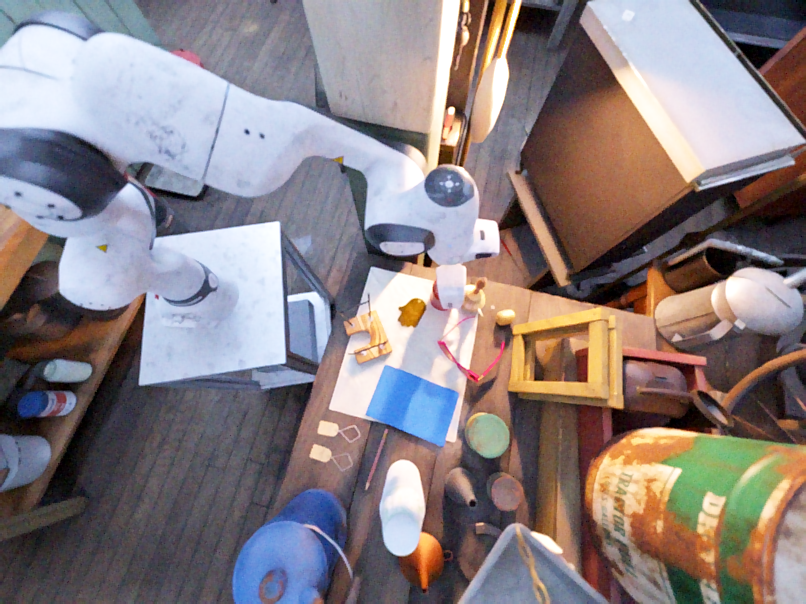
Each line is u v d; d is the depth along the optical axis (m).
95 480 1.469
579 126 1.028
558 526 0.655
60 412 1.330
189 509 1.436
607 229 1.031
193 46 2.296
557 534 0.651
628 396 0.607
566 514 0.661
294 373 1.468
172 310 0.812
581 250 1.182
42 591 1.345
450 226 0.453
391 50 0.416
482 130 0.961
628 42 0.788
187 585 1.353
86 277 0.520
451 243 0.500
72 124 0.288
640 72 0.759
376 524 0.750
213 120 0.307
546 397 0.739
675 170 0.771
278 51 2.283
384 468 0.785
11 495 1.275
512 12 0.691
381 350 0.849
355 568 0.724
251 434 1.529
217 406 1.567
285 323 0.900
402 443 0.802
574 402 0.667
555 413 0.745
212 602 1.336
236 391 1.588
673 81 0.751
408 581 0.708
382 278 0.932
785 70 1.512
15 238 0.960
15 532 1.175
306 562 0.532
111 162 0.324
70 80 0.295
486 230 0.563
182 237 0.964
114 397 1.578
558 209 1.248
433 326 0.890
